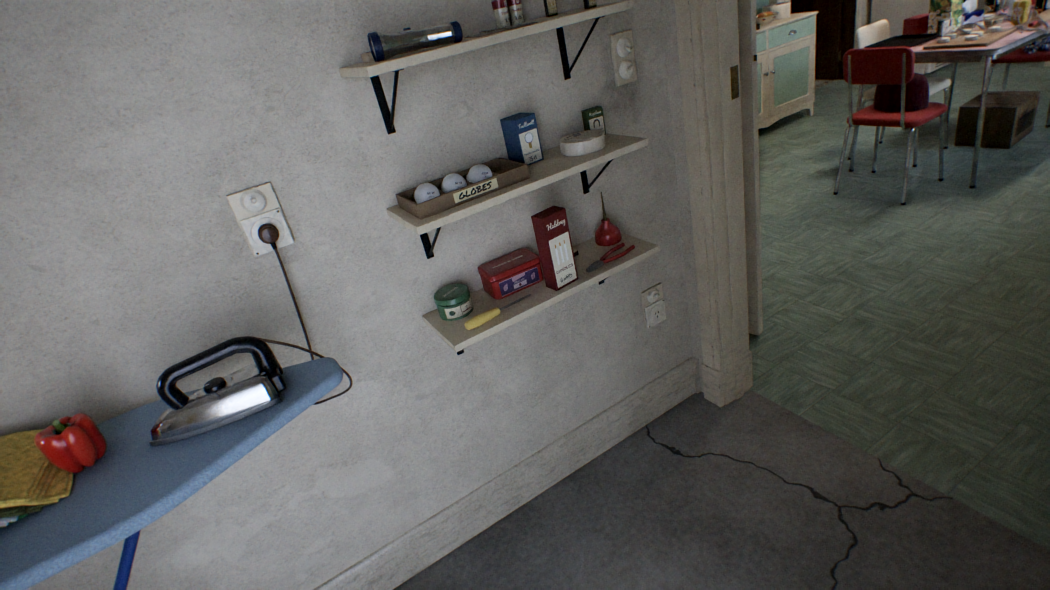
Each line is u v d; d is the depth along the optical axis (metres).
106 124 1.026
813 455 1.787
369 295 1.383
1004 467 1.616
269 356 1.066
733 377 2.034
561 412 1.843
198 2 1.044
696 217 1.772
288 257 1.259
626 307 1.857
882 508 1.580
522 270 1.467
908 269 2.601
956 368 1.993
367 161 1.287
